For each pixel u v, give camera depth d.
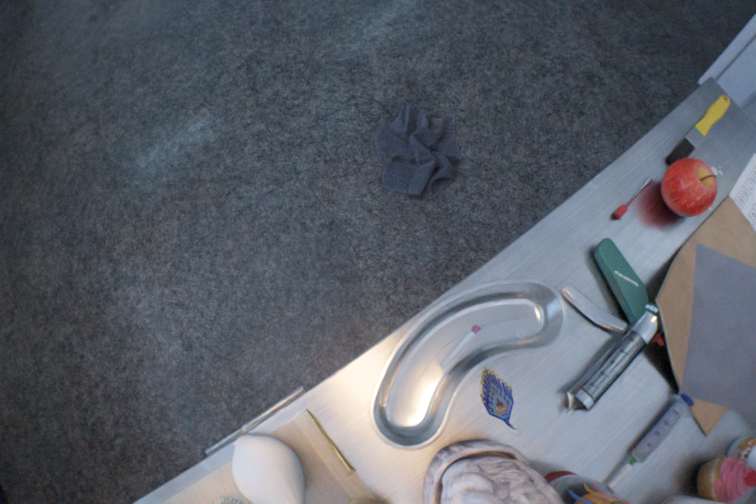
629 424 0.449
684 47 1.754
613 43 1.737
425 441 0.412
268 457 0.384
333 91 1.626
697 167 0.485
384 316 1.349
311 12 1.775
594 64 1.689
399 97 1.615
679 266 0.491
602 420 0.452
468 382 0.470
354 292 1.374
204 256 1.412
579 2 1.822
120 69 1.698
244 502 0.422
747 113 0.793
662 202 0.543
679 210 0.506
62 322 1.326
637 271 0.511
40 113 1.636
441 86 1.633
